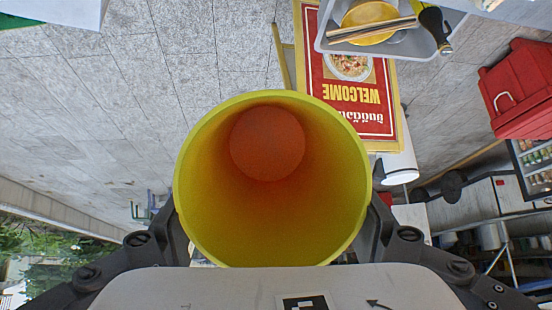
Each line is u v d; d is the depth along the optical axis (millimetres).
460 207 4073
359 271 76
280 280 73
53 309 76
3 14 967
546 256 3597
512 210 3367
